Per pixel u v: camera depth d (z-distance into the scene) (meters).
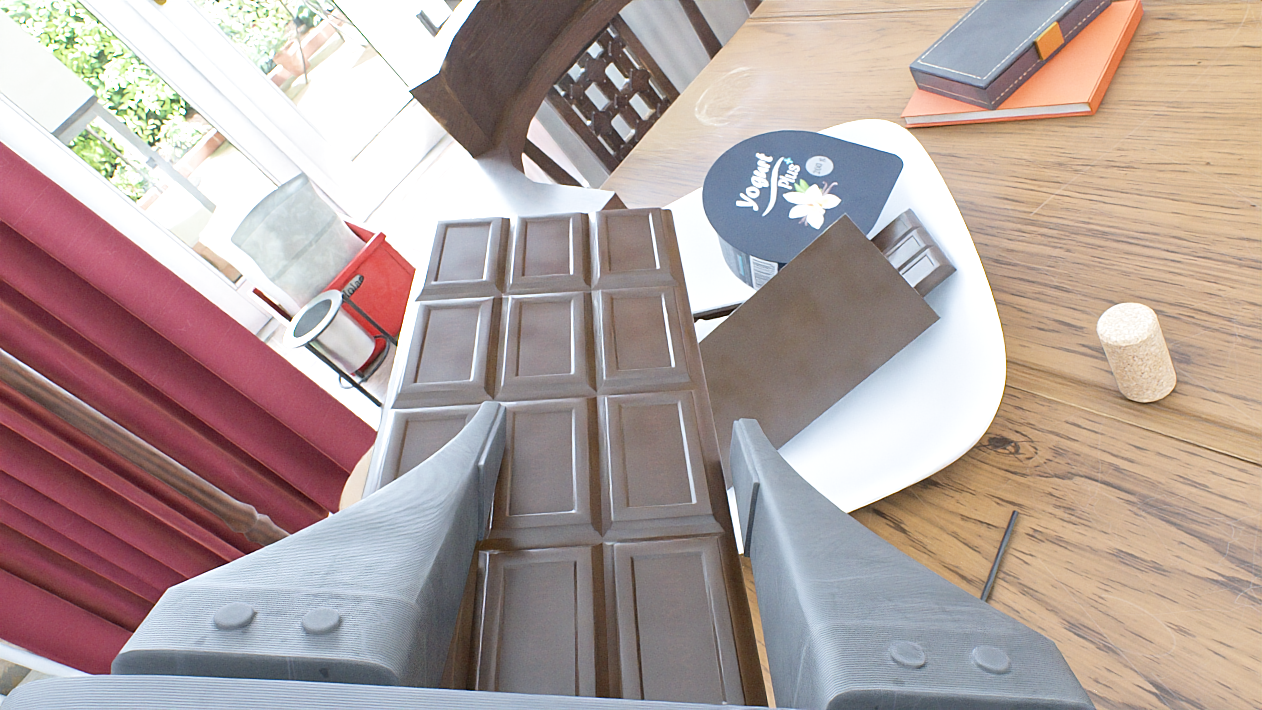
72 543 1.563
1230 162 0.487
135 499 1.539
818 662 0.113
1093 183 0.531
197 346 1.553
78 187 2.762
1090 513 0.411
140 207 2.887
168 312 1.523
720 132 0.800
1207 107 0.519
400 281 2.550
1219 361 0.422
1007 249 0.536
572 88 1.080
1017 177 0.566
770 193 0.546
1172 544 0.384
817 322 0.486
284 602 0.112
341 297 2.321
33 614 1.510
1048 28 0.588
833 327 0.485
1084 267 0.497
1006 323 0.503
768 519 0.150
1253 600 0.355
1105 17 0.598
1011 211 0.552
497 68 0.992
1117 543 0.397
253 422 1.703
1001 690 0.107
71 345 1.529
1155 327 0.399
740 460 0.177
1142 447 0.417
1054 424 0.448
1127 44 0.585
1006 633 0.117
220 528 1.711
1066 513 0.417
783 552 0.138
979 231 0.557
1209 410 0.410
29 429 1.428
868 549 0.137
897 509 0.466
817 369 0.491
